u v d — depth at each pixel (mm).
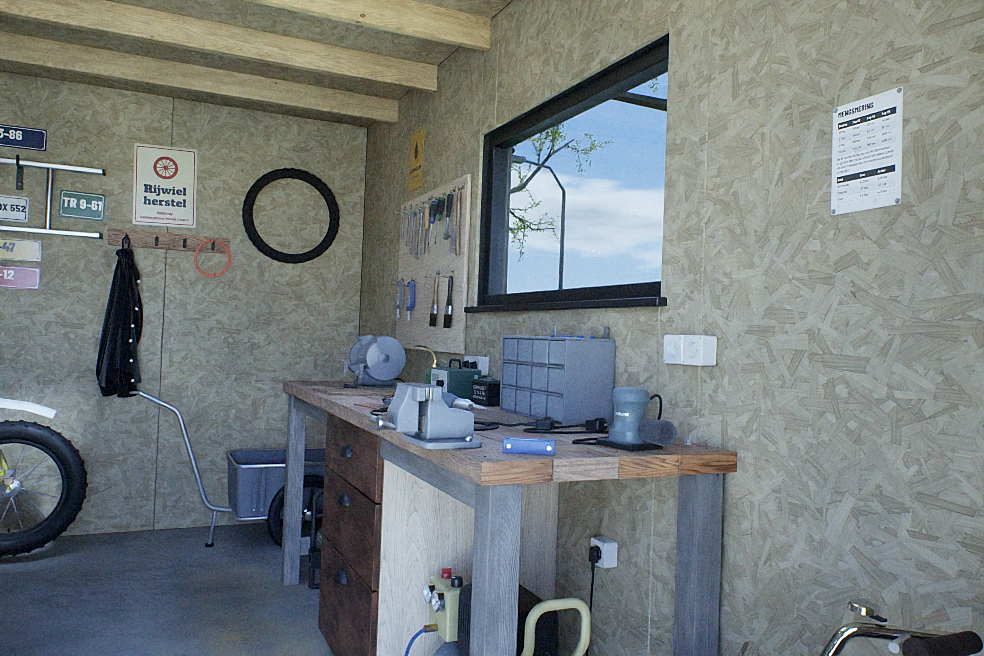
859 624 1119
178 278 4186
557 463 1464
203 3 2945
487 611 1415
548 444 1505
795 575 1501
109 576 3346
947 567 1222
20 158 3872
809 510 1477
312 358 4495
